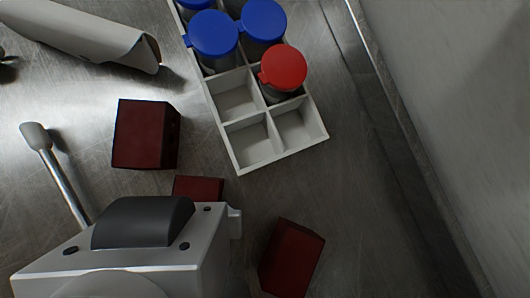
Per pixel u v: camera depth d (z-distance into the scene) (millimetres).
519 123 220
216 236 139
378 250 294
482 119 246
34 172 236
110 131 253
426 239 302
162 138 214
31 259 227
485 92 234
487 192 272
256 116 243
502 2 200
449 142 290
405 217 307
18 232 228
